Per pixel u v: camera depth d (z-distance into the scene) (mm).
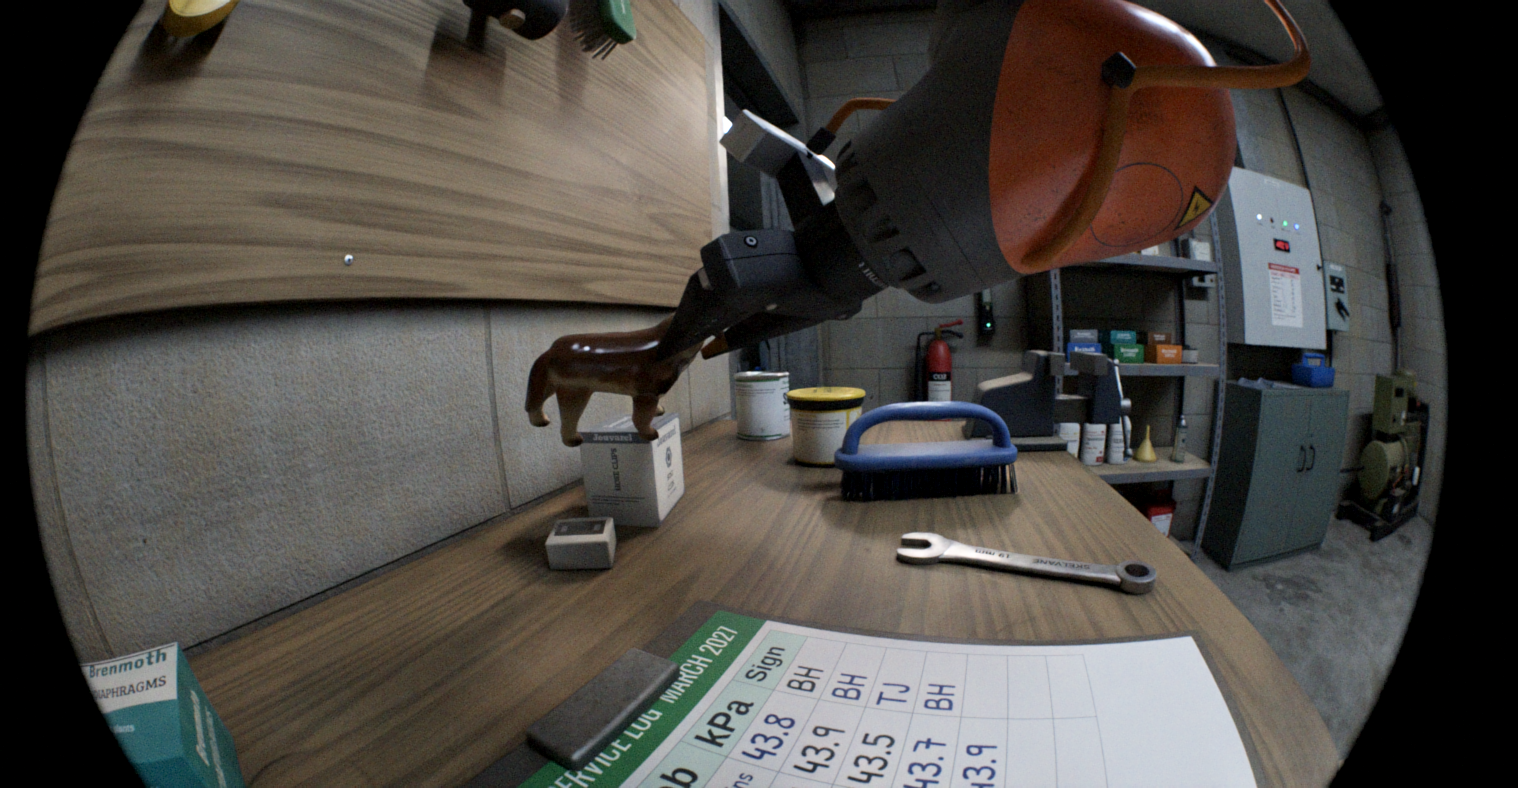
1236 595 958
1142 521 292
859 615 256
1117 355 1347
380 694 154
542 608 270
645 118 649
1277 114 874
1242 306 1163
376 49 223
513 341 454
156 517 104
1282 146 924
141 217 78
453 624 236
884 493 446
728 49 1230
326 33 172
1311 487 872
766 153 232
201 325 147
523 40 383
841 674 196
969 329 1884
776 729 162
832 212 220
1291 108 780
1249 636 113
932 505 422
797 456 605
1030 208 146
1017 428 588
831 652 215
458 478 381
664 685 187
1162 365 1248
